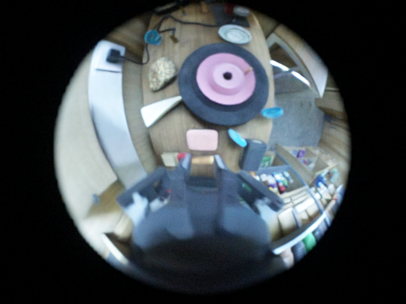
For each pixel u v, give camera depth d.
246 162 0.224
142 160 0.282
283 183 0.582
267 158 0.994
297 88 0.481
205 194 0.053
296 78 0.392
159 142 0.289
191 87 0.155
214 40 0.094
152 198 0.055
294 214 0.325
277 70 0.483
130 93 0.176
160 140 0.284
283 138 0.973
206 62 0.111
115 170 0.132
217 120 0.182
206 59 0.106
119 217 0.109
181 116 0.232
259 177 0.790
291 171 0.657
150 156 0.335
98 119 0.076
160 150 0.307
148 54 0.117
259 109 0.150
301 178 0.425
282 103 0.725
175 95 0.202
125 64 0.094
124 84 0.136
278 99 0.719
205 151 0.279
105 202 0.086
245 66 0.102
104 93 0.070
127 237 0.077
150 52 0.114
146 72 0.160
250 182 0.061
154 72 0.136
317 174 0.235
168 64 0.131
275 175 0.684
